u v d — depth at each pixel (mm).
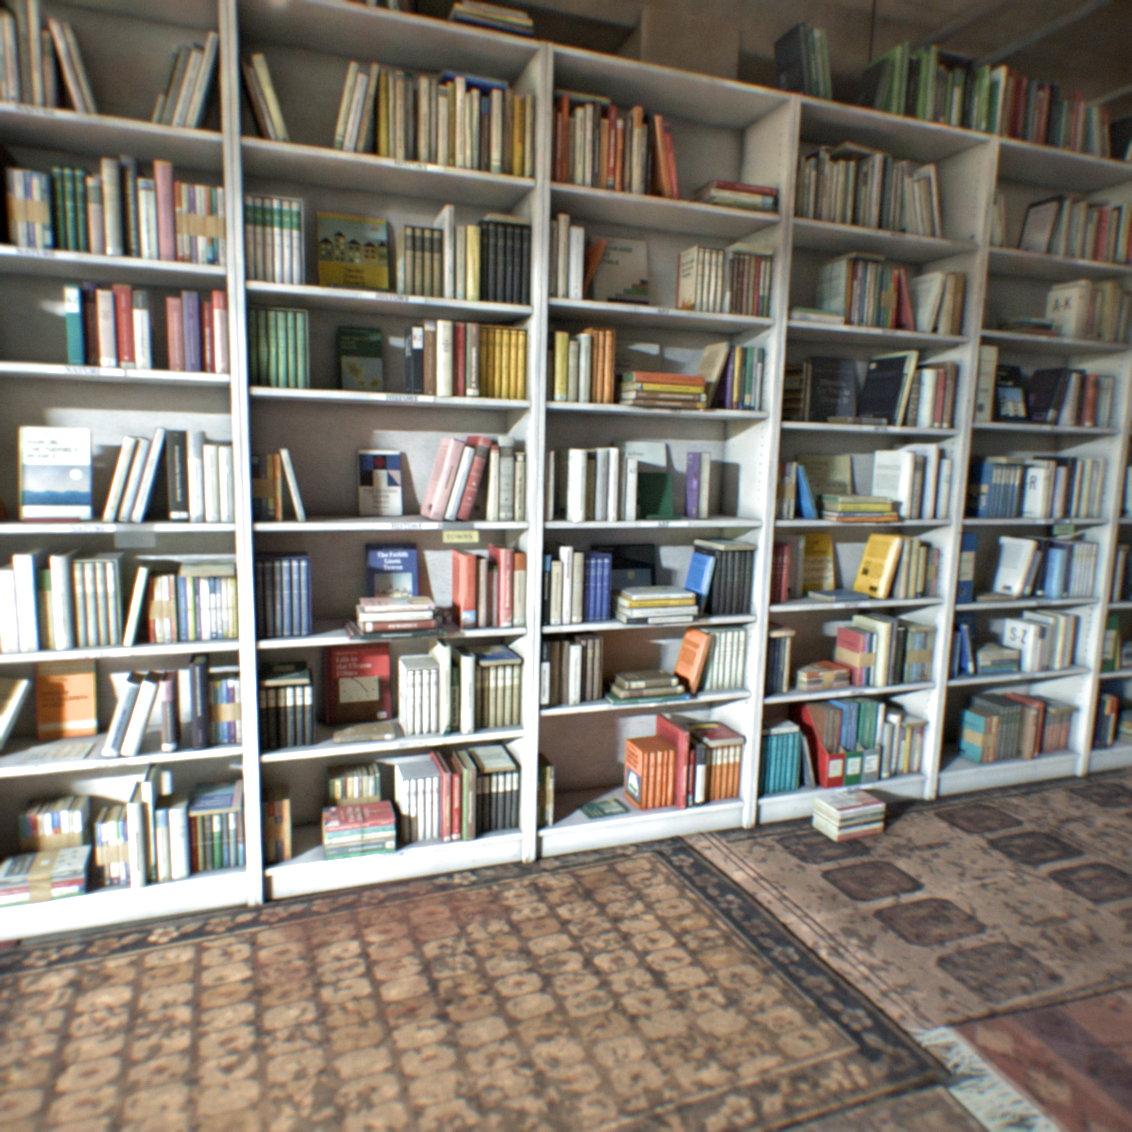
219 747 2209
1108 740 3434
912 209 2724
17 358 2129
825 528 3087
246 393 2080
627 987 1975
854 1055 1771
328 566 2478
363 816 2392
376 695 2538
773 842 2732
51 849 2222
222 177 2230
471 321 2501
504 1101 1621
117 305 1978
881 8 3199
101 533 2255
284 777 2525
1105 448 3239
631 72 2333
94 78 2098
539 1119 1580
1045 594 3250
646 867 2546
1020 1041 1822
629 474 2507
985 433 3288
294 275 2126
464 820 2465
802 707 3056
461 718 2458
